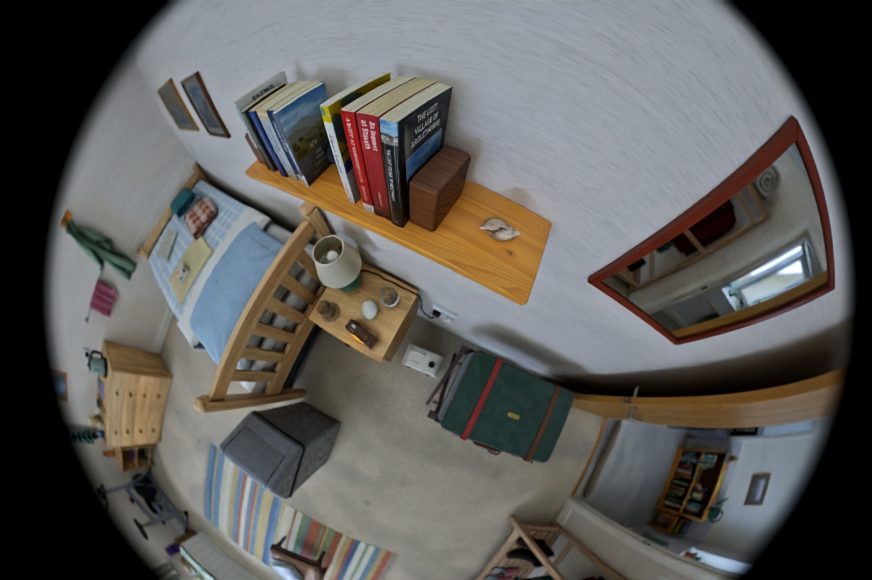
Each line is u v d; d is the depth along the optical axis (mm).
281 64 246
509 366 992
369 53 226
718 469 853
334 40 201
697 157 150
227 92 316
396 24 171
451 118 312
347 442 1351
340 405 1432
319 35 188
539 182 354
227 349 606
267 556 724
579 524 1036
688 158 162
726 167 122
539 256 388
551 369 1440
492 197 417
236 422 1203
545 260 534
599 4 69
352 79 281
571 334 824
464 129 324
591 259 447
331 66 256
